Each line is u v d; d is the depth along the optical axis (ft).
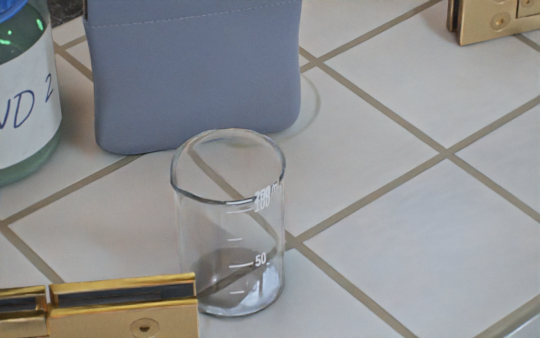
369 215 2.453
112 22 2.384
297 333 2.262
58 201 2.487
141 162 2.557
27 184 2.519
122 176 2.531
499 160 2.550
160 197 2.491
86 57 2.779
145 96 2.472
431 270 2.358
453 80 2.715
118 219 2.453
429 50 2.782
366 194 2.491
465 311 2.291
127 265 2.374
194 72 2.464
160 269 2.366
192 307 2.121
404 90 2.695
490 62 2.753
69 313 2.110
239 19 2.429
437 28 2.833
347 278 2.347
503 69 2.737
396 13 2.870
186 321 2.137
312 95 2.687
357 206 2.469
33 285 2.343
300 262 2.374
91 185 2.515
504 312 2.289
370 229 2.428
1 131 2.427
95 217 2.457
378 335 2.257
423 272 2.354
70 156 2.571
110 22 2.383
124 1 2.366
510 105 2.660
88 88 2.710
